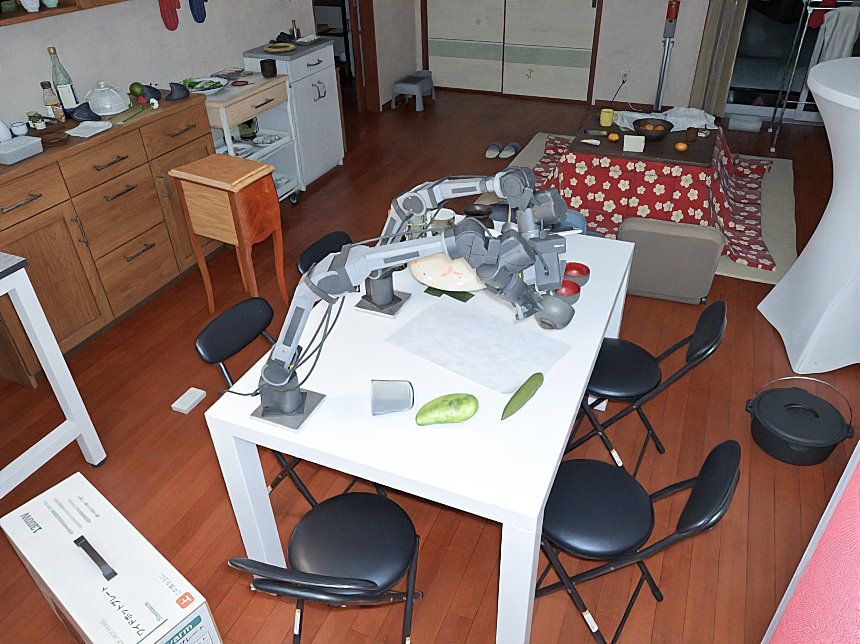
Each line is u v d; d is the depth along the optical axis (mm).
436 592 1887
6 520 1626
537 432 1436
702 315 1926
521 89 6014
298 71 3981
